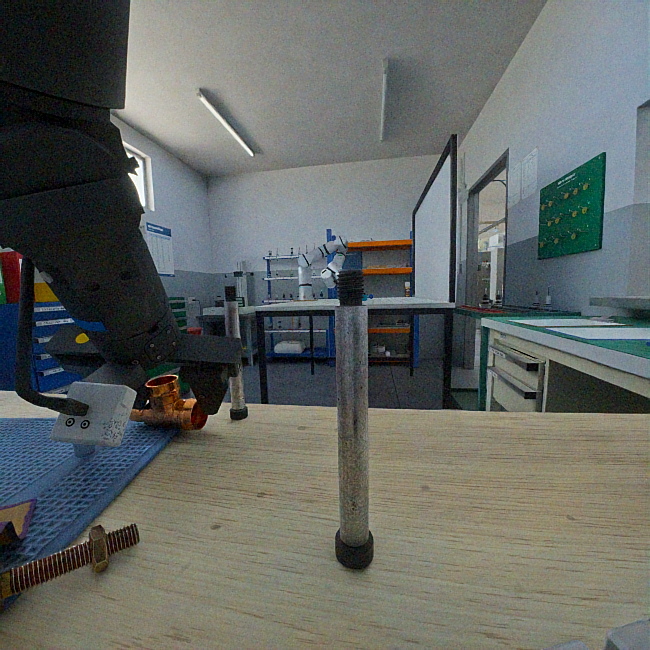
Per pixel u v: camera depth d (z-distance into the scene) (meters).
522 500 0.184
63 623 0.116
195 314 4.125
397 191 3.979
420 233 2.859
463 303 3.616
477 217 3.363
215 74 2.291
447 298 1.858
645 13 1.054
